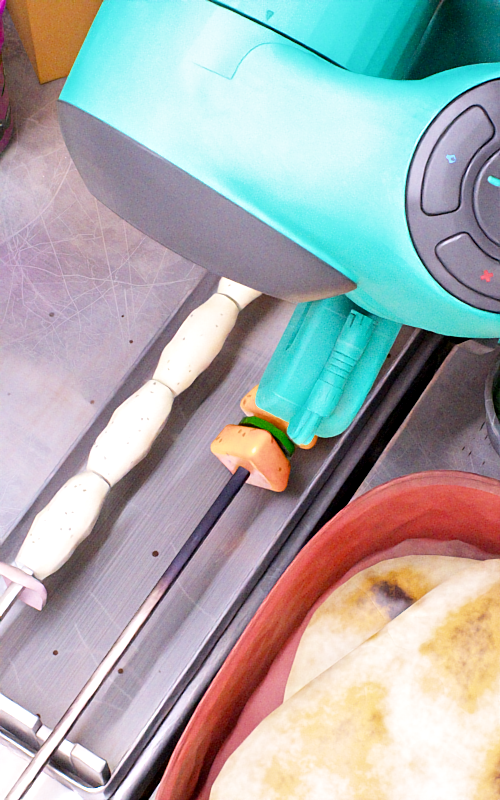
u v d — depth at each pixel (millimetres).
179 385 1020
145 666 1011
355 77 508
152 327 1106
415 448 964
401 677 883
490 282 498
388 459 961
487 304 502
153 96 520
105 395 1086
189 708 1008
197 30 518
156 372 1022
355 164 501
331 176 506
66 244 1130
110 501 1053
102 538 1043
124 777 989
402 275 506
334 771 859
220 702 860
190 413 1077
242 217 529
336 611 914
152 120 520
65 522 976
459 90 492
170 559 1038
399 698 878
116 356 1097
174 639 1018
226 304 1038
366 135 500
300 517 1045
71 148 550
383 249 504
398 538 931
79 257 1126
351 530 896
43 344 1101
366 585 915
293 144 509
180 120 518
